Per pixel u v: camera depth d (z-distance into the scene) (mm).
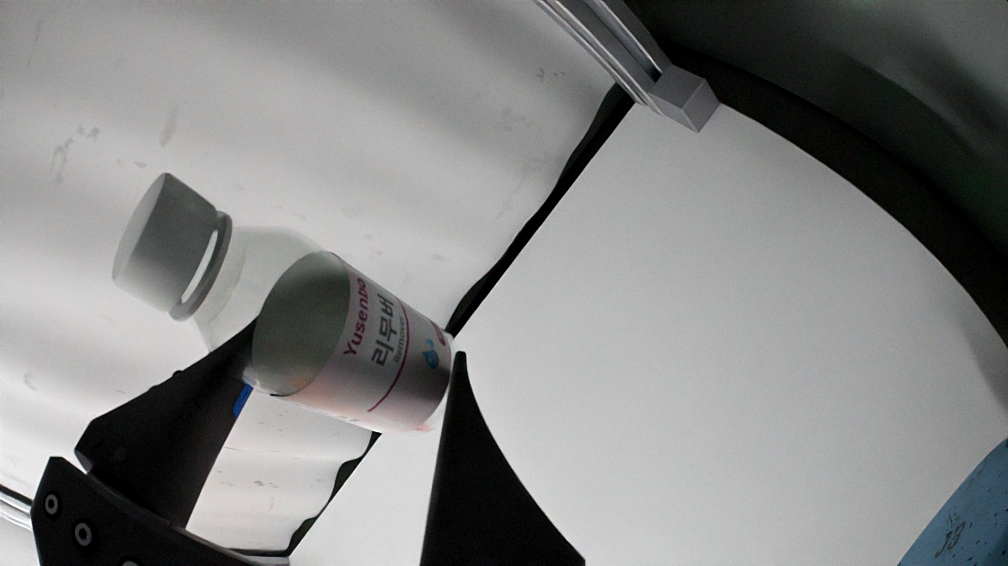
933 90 470
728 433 261
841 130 974
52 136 167
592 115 410
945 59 358
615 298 352
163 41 188
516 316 419
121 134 208
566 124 398
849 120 934
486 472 94
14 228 168
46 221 194
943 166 620
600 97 408
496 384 414
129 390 322
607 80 399
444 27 292
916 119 613
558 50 356
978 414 125
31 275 201
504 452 387
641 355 323
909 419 170
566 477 337
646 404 310
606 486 312
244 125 261
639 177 362
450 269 439
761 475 236
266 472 499
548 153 406
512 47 331
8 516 196
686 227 322
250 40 224
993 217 486
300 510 563
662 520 273
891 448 175
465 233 413
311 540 592
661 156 351
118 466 65
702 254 308
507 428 392
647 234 345
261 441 441
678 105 308
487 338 437
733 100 1261
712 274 299
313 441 482
